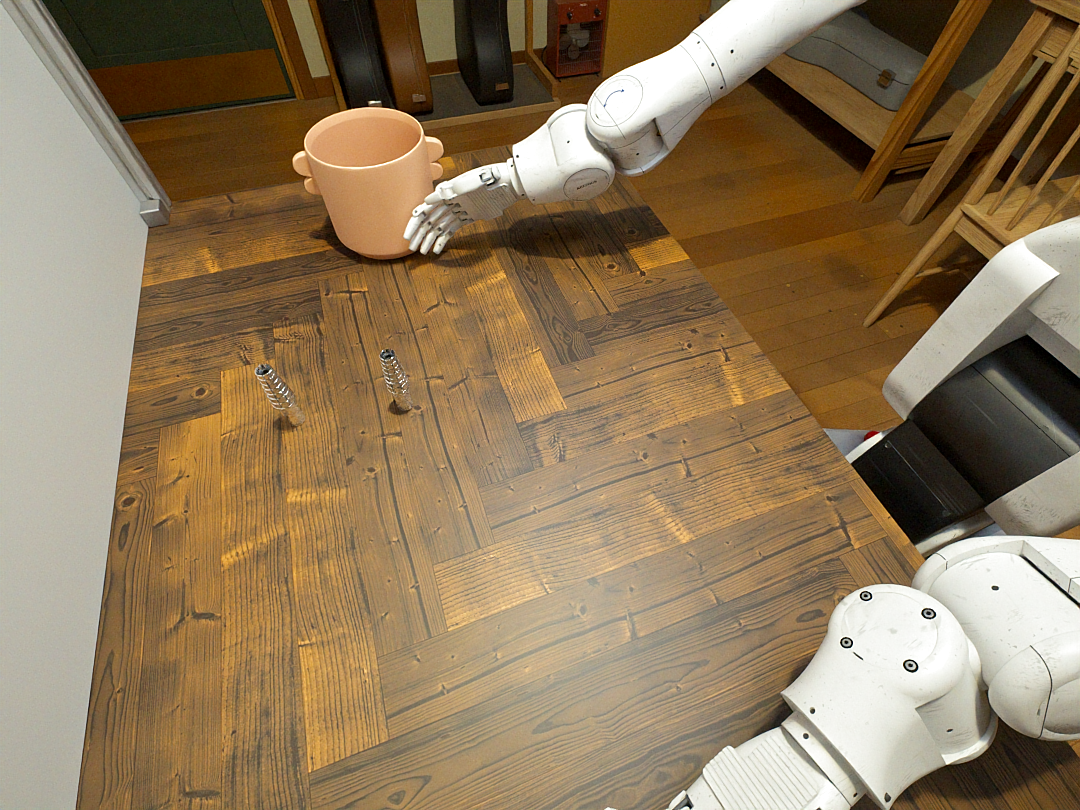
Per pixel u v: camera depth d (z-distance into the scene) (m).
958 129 1.758
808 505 0.549
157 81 2.263
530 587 0.493
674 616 0.481
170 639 0.460
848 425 1.475
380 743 0.419
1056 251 0.396
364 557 0.506
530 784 0.406
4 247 0.481
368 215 0.678
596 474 0.564
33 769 0.367
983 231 1.322
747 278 1.825
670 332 0.688
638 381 0.640
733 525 0.534
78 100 0.668
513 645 0.464
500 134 2.350
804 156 2.300
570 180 0.645
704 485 0.560
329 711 0.431
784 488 0.560
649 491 0.554
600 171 0.640
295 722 0.426
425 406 0.611
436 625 0.472
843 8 0.550
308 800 0.397
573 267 0.759
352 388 0.624
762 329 1.684
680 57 0.585
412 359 0.652
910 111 1.814
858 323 1.710
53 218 0.565
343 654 0.456
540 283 0.738
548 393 0.626
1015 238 1.258
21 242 0.505
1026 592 0.321
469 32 2.203
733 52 0.573
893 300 1.777
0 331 0.448
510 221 0.819
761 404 0.624
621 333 0.685
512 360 0.655
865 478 0.616
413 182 0.676
